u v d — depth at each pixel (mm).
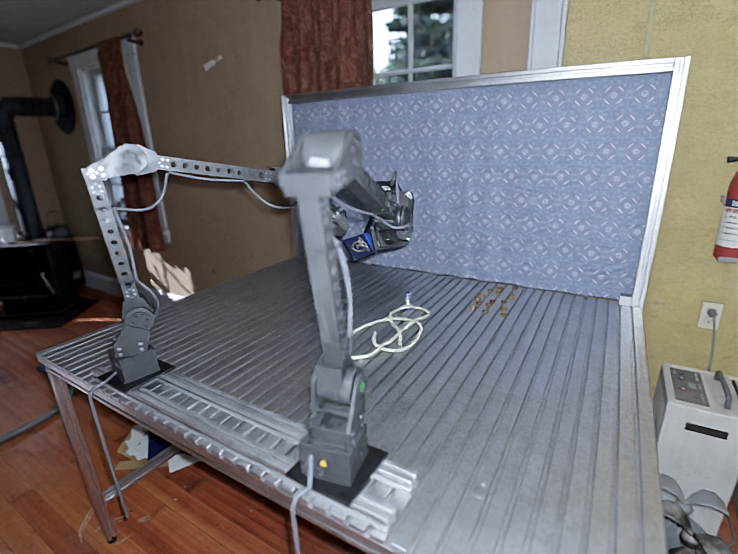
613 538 628
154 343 1292
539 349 1191
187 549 1491
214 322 1437
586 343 1216
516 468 760
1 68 3730
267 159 2581
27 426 2133
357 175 628
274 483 743
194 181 3020
